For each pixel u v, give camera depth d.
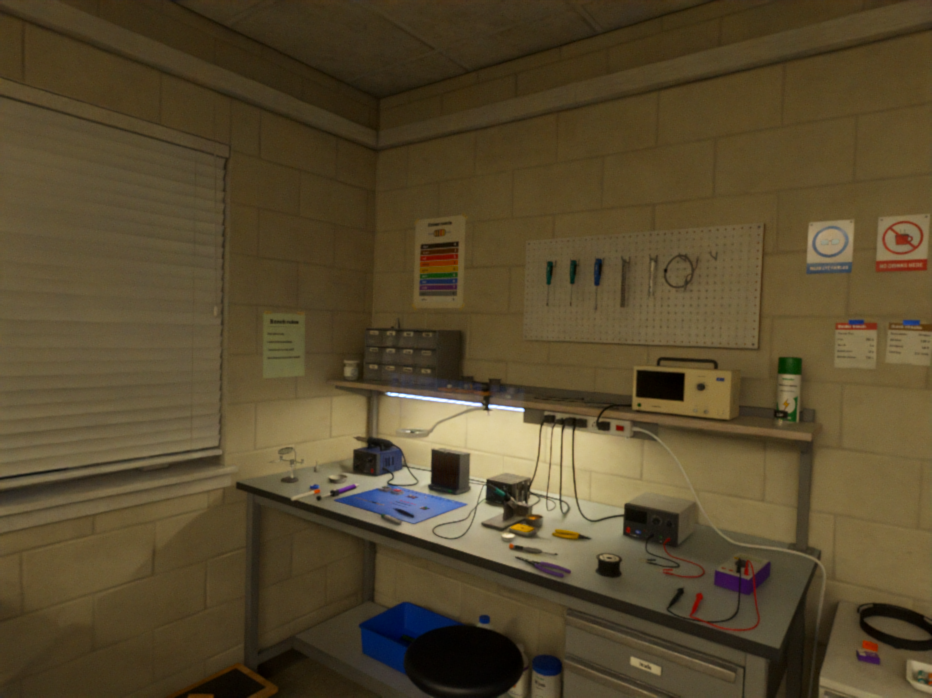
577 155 2.320
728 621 1.351
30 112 1.829
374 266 2.986
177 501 2.229
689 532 1.922
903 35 1.708
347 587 2.947
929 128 1.672
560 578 1.560
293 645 2.610
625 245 2.182
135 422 2.114
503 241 2.529
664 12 2.087
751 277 1.929
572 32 2.245
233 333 2.382
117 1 1.983
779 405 1.801
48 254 1.881
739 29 1.966
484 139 2.584
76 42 1.893
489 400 2.216
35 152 1.839
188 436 2.289
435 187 2.750
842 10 1.793
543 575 1.576
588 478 2.305
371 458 2.589
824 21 1.778
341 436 2.873
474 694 1.503
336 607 2.894
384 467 2.598
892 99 1.722
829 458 1.824
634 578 1.575
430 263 2.772
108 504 2.021
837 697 1.351
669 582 1.557
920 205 1.686
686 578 1.586
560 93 2.306
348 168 2.825
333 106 2.734
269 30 2.306
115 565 2.062
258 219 2.453
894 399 1.726
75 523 1.956
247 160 2.397
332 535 2.852
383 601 2.977
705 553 1.777
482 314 2.602
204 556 2.327
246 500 2.469
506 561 1.664
